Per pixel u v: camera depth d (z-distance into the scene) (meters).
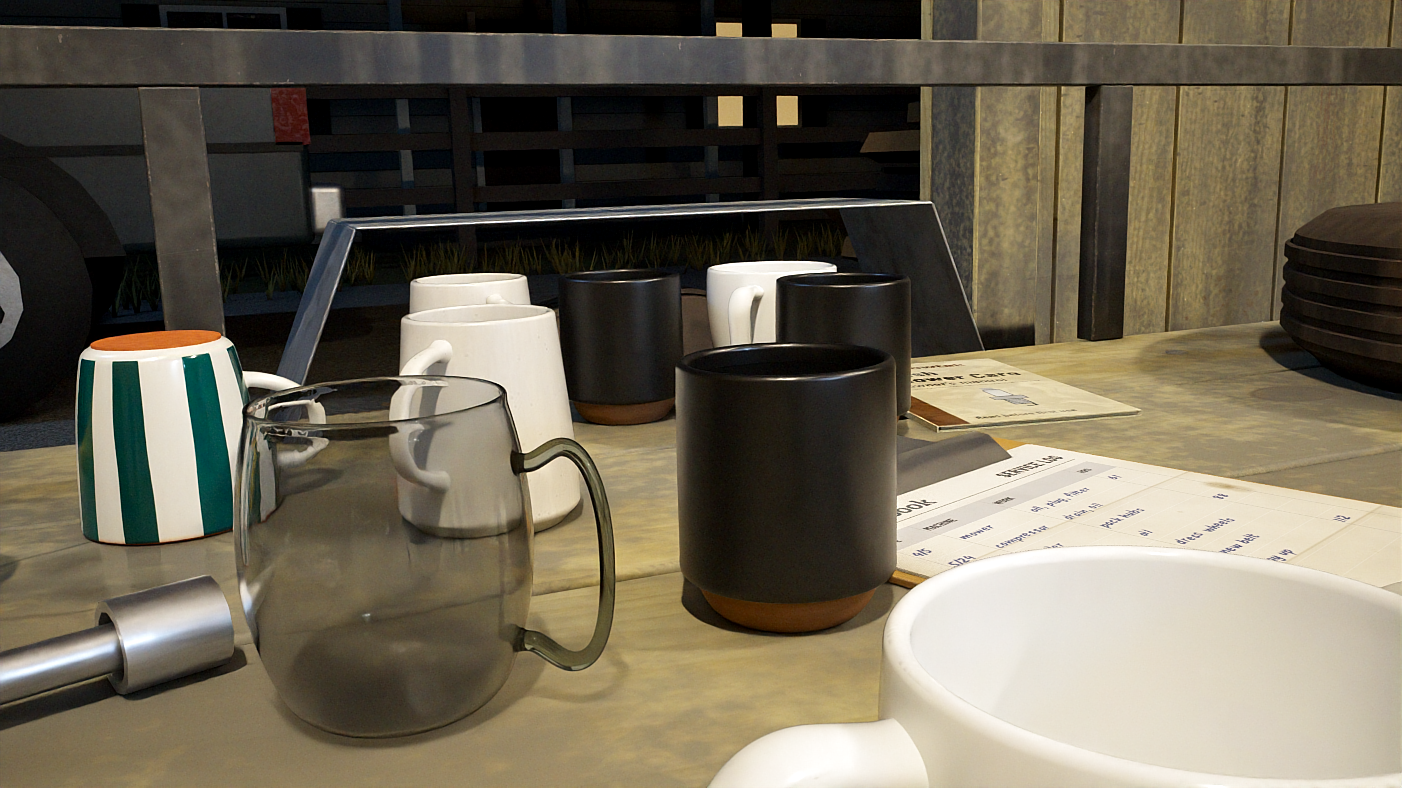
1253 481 0.608
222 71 0.752
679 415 0.429
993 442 0.653
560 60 0.834
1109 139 1.033
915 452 0.621
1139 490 0.579
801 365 0.472
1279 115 1.622
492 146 8.608
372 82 0.788
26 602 0.481
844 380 0.402
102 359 0.543
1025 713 0.220
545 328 0.545
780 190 9.564
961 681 0.211
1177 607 0.216
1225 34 1.562
